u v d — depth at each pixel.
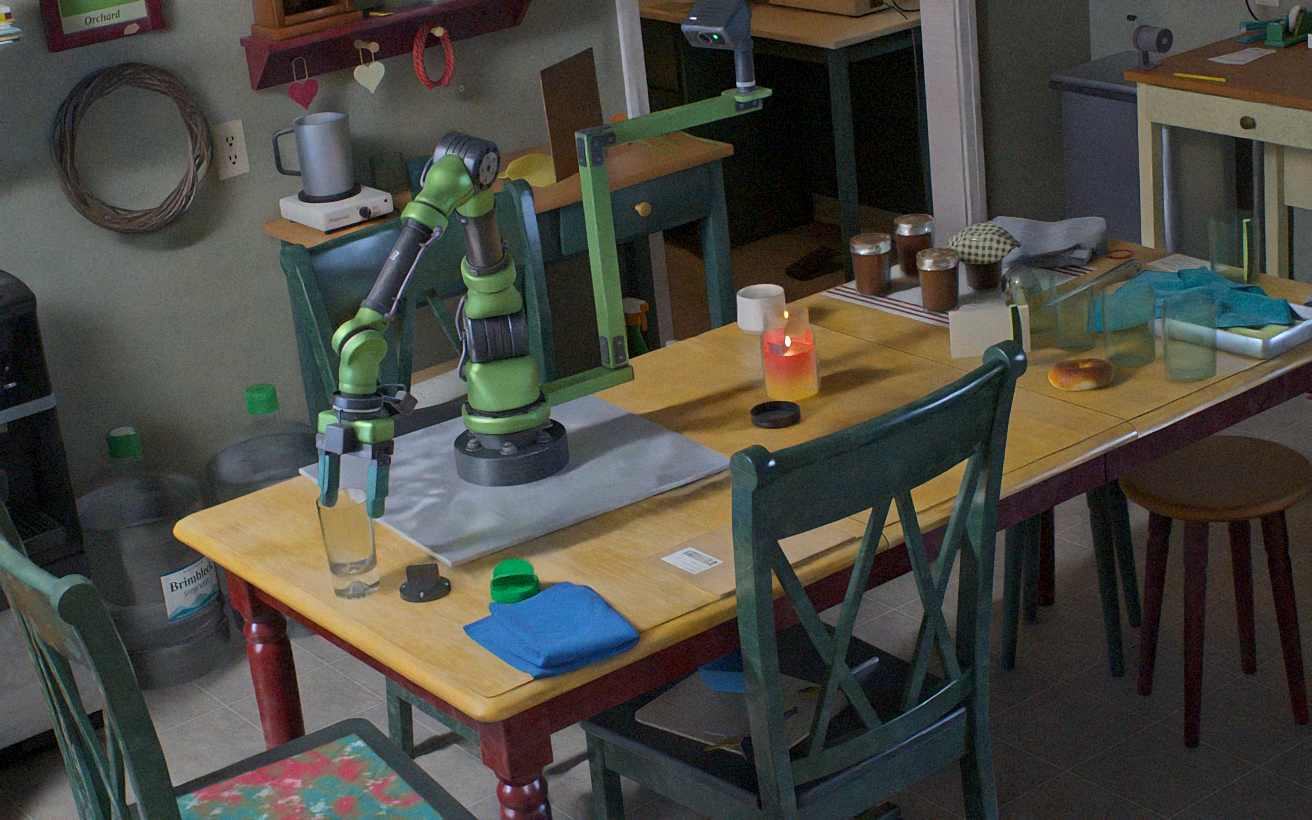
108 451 4.804
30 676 4.386
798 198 7.151
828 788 3.172
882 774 3.250
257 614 3.481
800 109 7.077
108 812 3.252
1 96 4.502
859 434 2.946
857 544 3.169
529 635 2.948
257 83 4.794
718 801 3.234
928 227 4.157
